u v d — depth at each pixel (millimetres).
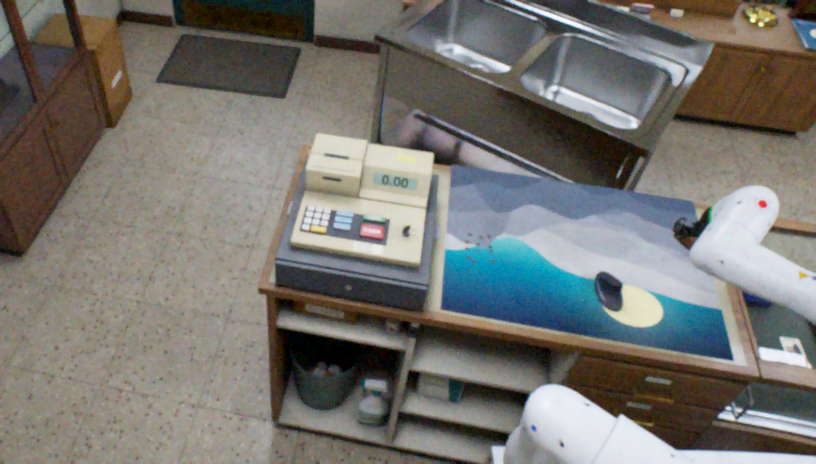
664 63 2836
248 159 3573
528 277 1905
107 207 3314
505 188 2154
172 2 4361
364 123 3798
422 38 3165
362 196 1921
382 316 1844
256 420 2554
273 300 1920
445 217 2063
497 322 1800
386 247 1795
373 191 1927
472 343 2098
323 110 3876
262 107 3887
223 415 2566
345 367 2558
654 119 2570
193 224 3243
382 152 1958
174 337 2802
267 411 2580
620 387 1835
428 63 2849
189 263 3075
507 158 3609
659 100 2655
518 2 3151
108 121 3700
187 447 2477
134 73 4099
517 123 2763
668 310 1833
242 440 2499
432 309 1825
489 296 1857
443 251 1968
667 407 1857
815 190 3476
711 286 1892
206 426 2535
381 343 1979
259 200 3362
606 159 2594
